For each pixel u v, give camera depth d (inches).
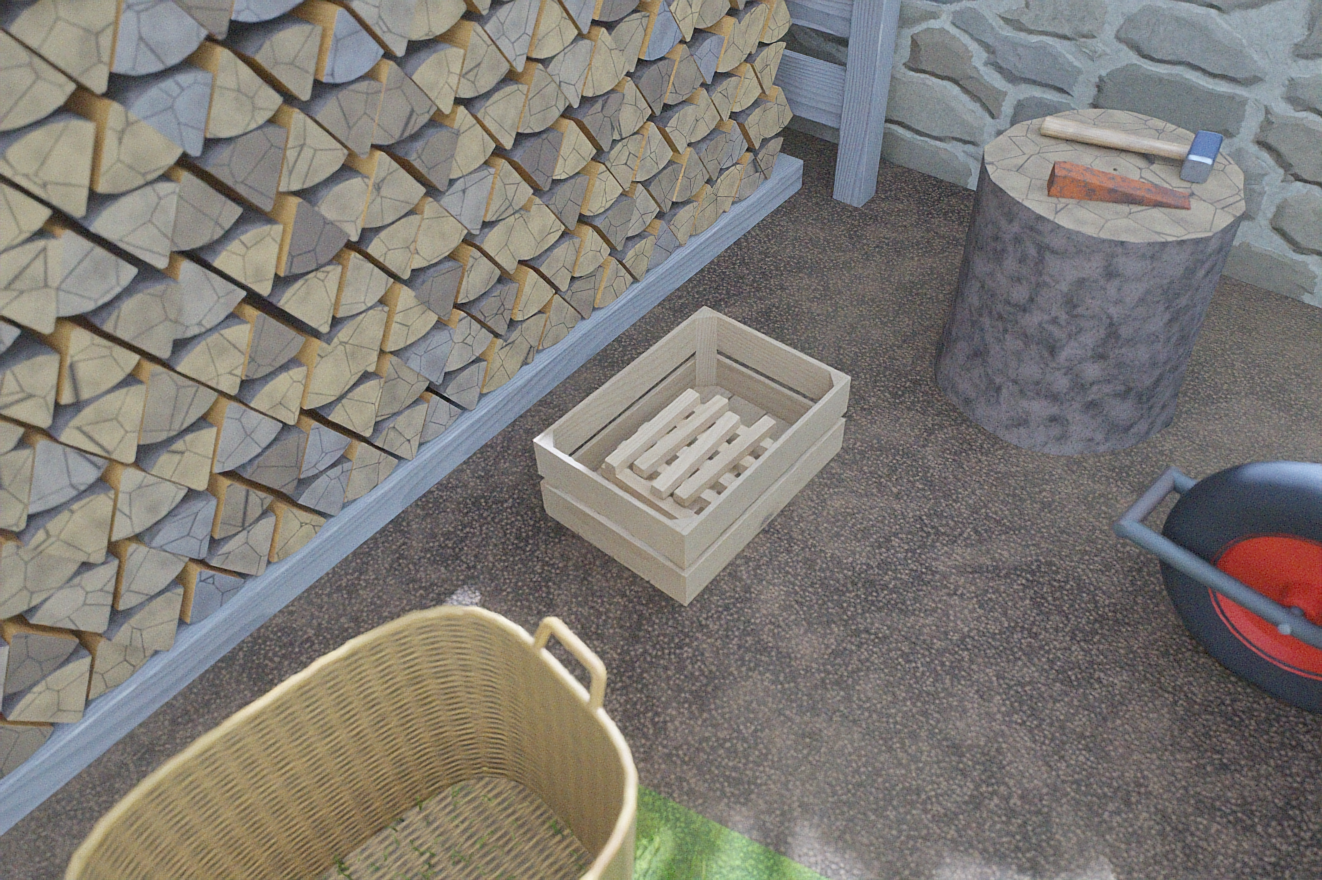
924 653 58.62
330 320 56.56
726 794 53.16
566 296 73.06
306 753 45.80
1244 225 78.77
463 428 68.96
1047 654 58.31
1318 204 74.63
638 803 52.94
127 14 40.98
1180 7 72.82
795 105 89.41
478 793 53.44
